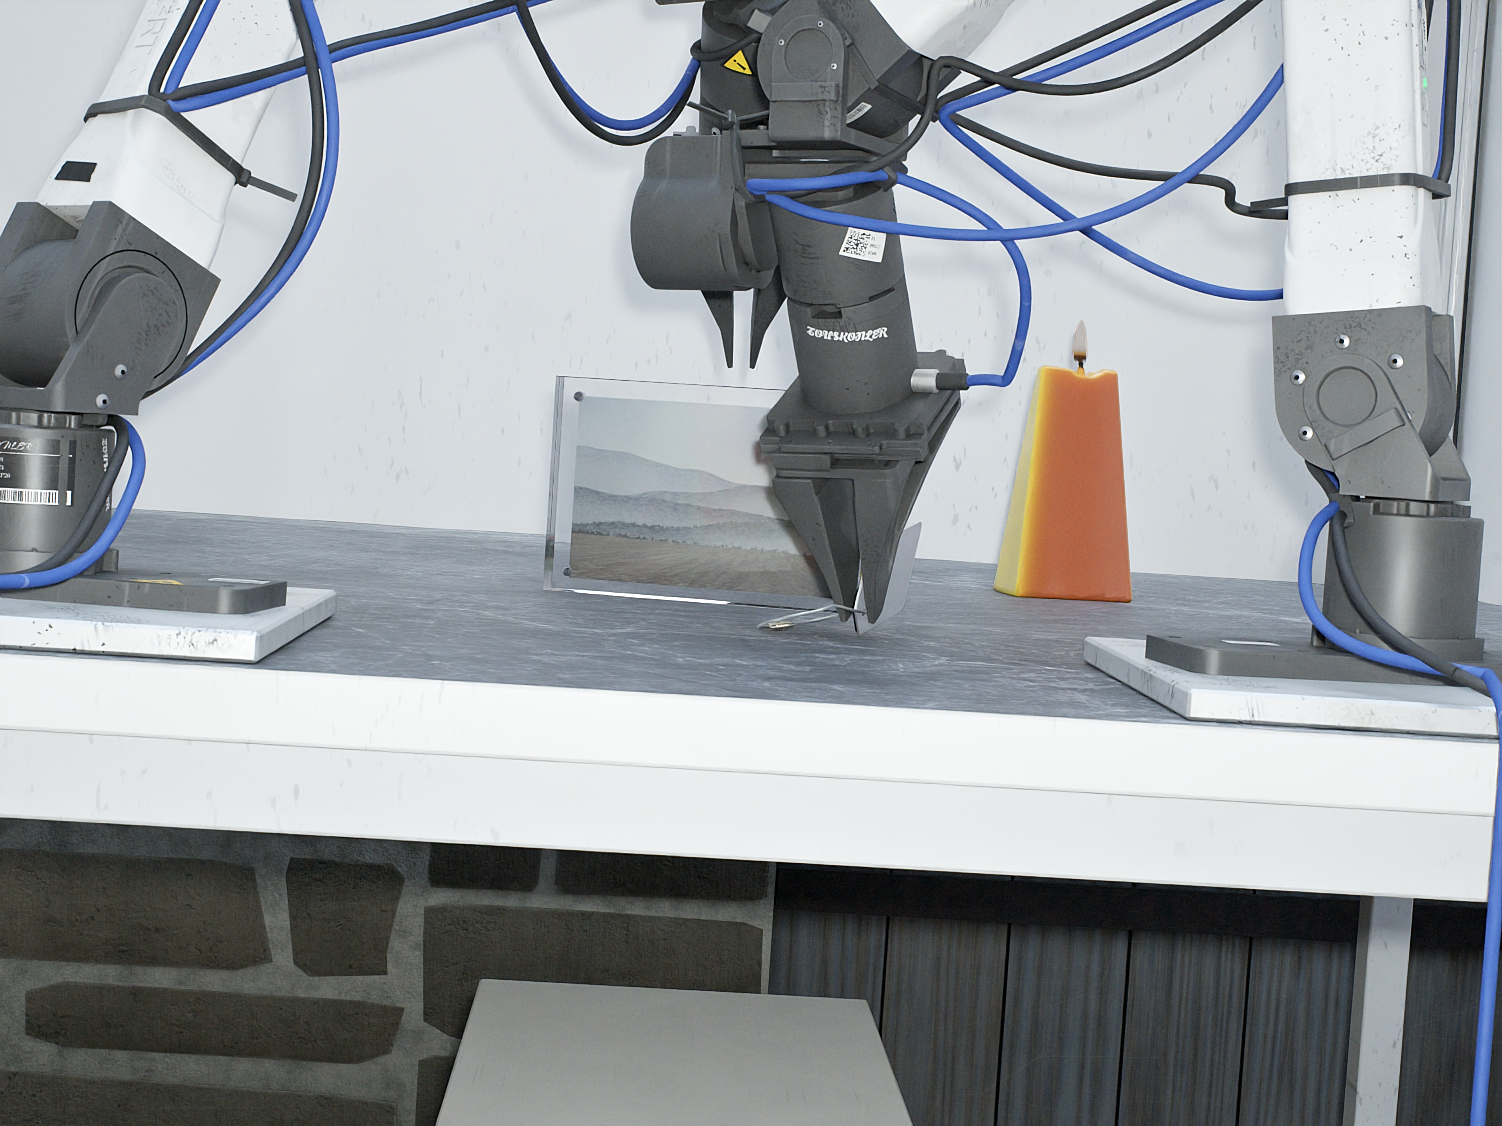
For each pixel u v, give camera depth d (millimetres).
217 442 1975
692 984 2453
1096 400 1603
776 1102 1331
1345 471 998
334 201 1969
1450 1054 2624
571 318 1980
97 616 919
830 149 1152
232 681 888
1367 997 1986
